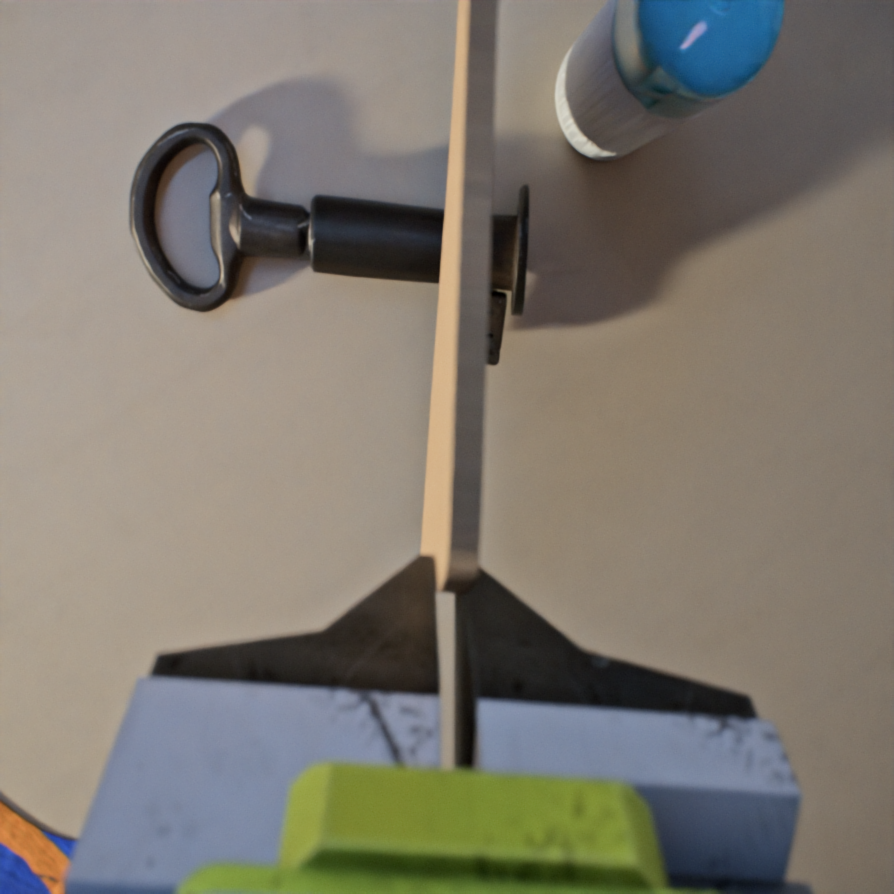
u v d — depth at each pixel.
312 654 0.138
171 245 0.384
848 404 0.405
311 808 0.094
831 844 0.420
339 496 0.396
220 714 0.121
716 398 0.401
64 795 0.400
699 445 0.403
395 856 0.090
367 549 0.398
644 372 0.399
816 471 0.406
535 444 0.399
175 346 0.388
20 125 0.378
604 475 0.401
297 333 0.390
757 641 0.411
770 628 0.411
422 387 0.394
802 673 0.413
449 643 0.403
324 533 0.397
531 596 0.404
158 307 0.386
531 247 0.392
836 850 0.420
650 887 0.091
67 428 0.388
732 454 0.404
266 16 0.379
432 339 0.393
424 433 0.396
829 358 0.403
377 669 0.135
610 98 0.311
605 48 0.300
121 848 0.104
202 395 0.390
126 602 0.395
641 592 0.406
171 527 0.393
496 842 0.091
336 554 0.398
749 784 0.119
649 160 0.392
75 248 0.382
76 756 0.399
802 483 0.406
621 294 0.396
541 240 0.392
